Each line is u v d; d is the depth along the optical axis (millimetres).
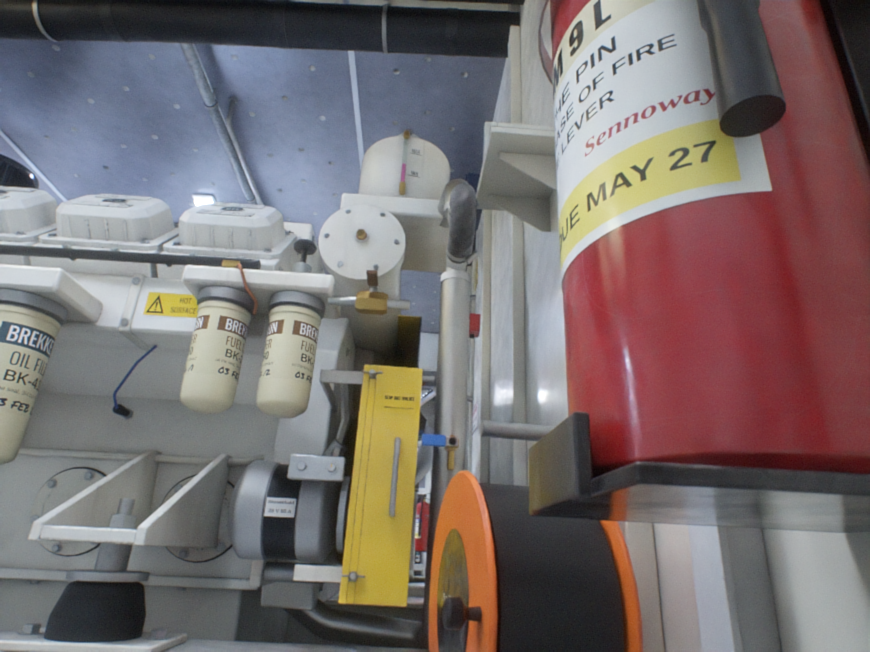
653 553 645
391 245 1248
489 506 552
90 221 1194
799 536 415
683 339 242
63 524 893
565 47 370
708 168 263
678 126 278
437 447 1002
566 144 348
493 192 1296
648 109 292
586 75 337
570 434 256
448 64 2300
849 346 223
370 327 1513
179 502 964
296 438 1190
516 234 1617
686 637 567
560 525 545
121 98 2561
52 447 1223
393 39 1965
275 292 1011
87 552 1171
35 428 1248
